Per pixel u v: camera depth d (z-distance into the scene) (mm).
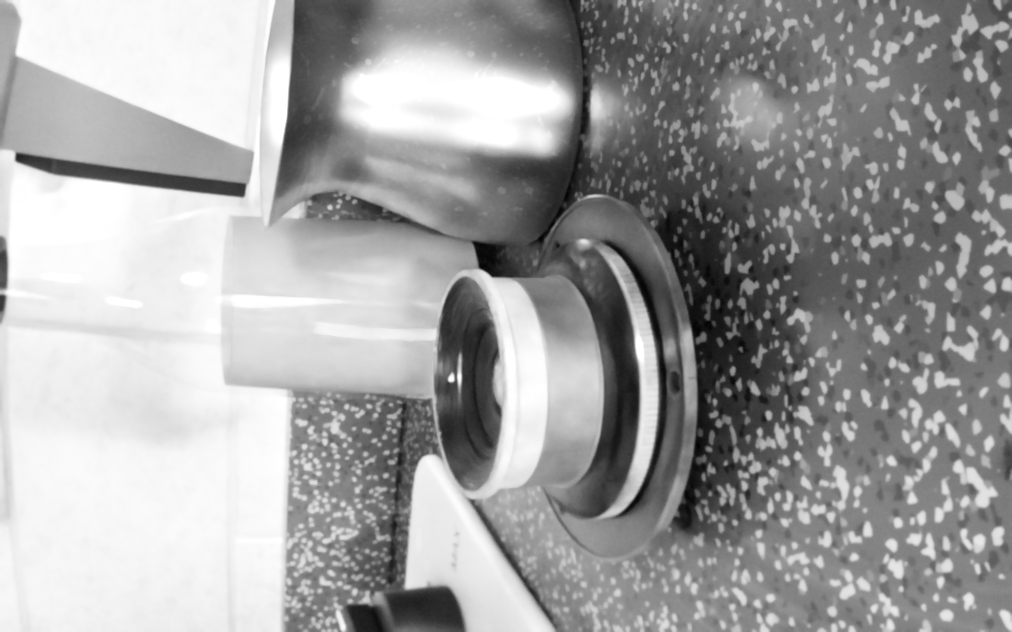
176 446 374
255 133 387
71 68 358
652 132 225
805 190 169
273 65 301
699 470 186
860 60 160
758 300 177
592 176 252
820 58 170
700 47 209
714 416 184
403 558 378
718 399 184
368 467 390
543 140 257
